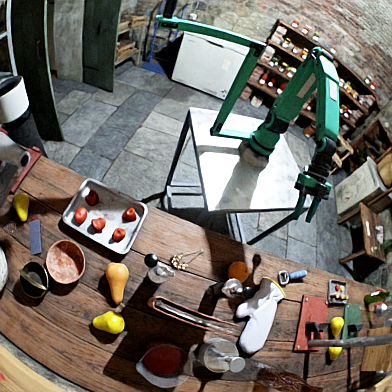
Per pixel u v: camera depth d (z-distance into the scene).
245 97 2.808
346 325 0.646
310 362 0.539
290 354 0.547
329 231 2.111
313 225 2.063
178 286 0.584
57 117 1.357
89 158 1.636
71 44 1.598
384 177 1.681
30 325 0.360
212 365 0.442
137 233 0.625
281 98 0.668
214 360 0.450
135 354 0.441
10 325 0.323
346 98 2.375
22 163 0.380
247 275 0.602
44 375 0.269
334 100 0.456
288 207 0.860
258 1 1.680
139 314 0.507
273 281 0.650
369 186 1.840
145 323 0.499
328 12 1.334
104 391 0.341
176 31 2.356
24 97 0.740
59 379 0.301
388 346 0.463
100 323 0.421
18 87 0.644
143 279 0.563
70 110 1.829
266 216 1.910
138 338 0.469
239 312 0.568
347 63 1.912
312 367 0.527
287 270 0.719
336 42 1.734
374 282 1.634
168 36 2.452
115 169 1.668
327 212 2.256
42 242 0.501
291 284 0.694
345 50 1.763
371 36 1.198
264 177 0.898
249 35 2.173
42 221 0.530
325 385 0.482
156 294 0.553
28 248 0.472
